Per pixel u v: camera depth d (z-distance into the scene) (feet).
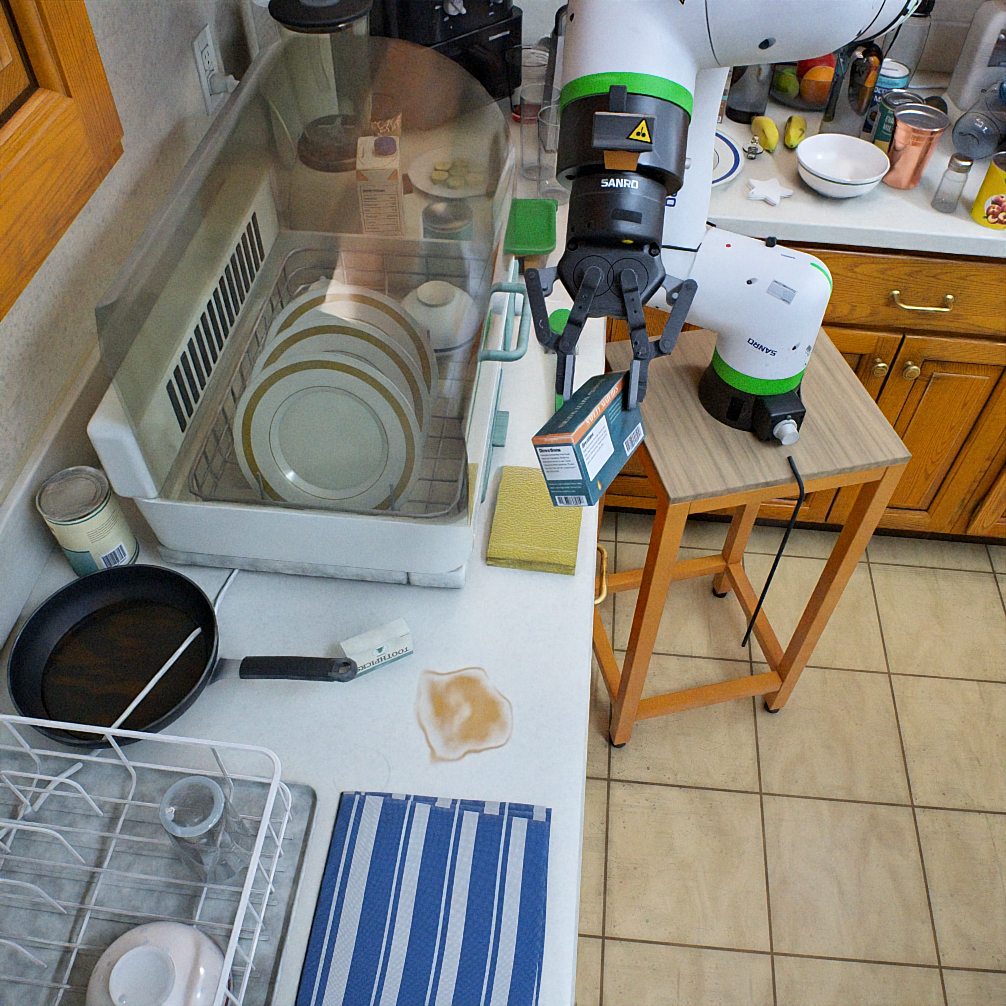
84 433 3.599
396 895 2.630
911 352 5.565
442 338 3.810
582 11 2.211
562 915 2.613
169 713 2.844
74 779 2.848
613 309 2.323
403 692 3.077
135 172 3.950
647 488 6.857
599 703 6.379
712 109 3.696
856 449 4.367
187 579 3.176
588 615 3.284
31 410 3.328
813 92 5.607
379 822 2.761
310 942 2.550
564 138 2.270
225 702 3.045
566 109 2.269
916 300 5.276
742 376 4.254
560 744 2.960
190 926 2.420
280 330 3.290
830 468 4.285
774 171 5.262
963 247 4.925
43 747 2.930
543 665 3.149
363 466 3.166
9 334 3.150
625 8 2.149
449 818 2.773
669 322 2.307
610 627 6.782
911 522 6.749
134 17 3.795
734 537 6.382
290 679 2.891
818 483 4.351
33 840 2.720
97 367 3.656
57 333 3.456
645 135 1.969
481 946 2.537
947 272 5.111
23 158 1.424
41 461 3.312
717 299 4.027
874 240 4.955
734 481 4.227
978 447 6.106
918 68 6.165
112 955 2.304
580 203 2.269
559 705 3.051
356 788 2.858
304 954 2.539
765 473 4.261
